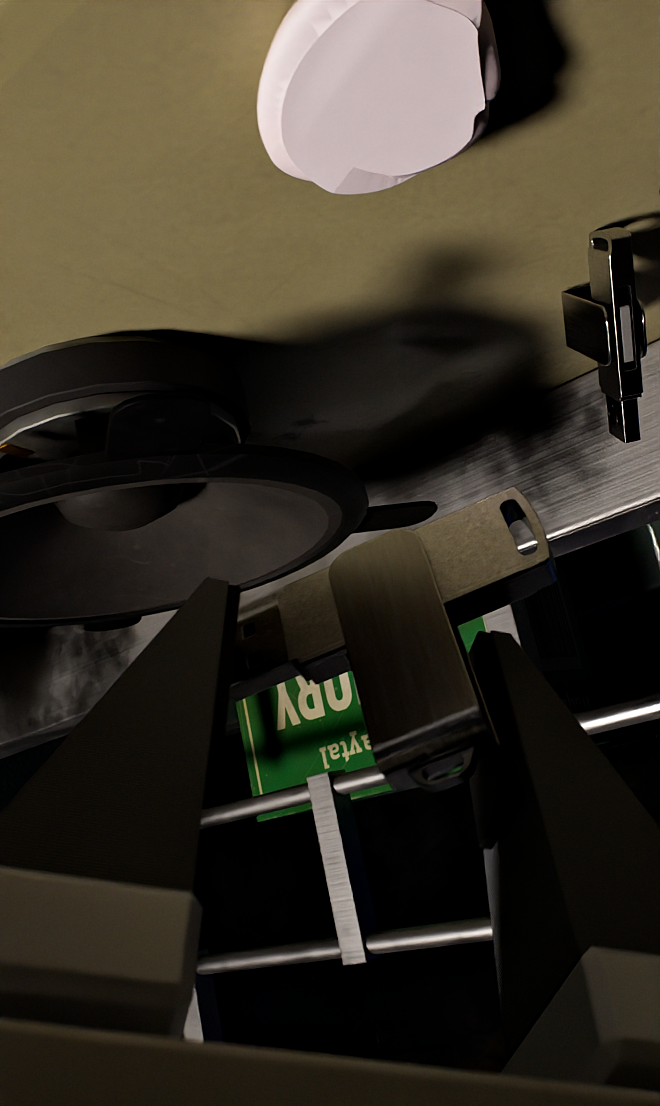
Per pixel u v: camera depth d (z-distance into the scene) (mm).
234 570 316
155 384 247
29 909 90
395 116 174
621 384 251
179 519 301
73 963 87
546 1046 106
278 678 150
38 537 286
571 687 459
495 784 133
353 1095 79
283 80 164
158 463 211
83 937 89
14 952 86
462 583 143
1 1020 78
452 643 135
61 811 104
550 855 116
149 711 120
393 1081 80
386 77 167
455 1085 81
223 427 271
